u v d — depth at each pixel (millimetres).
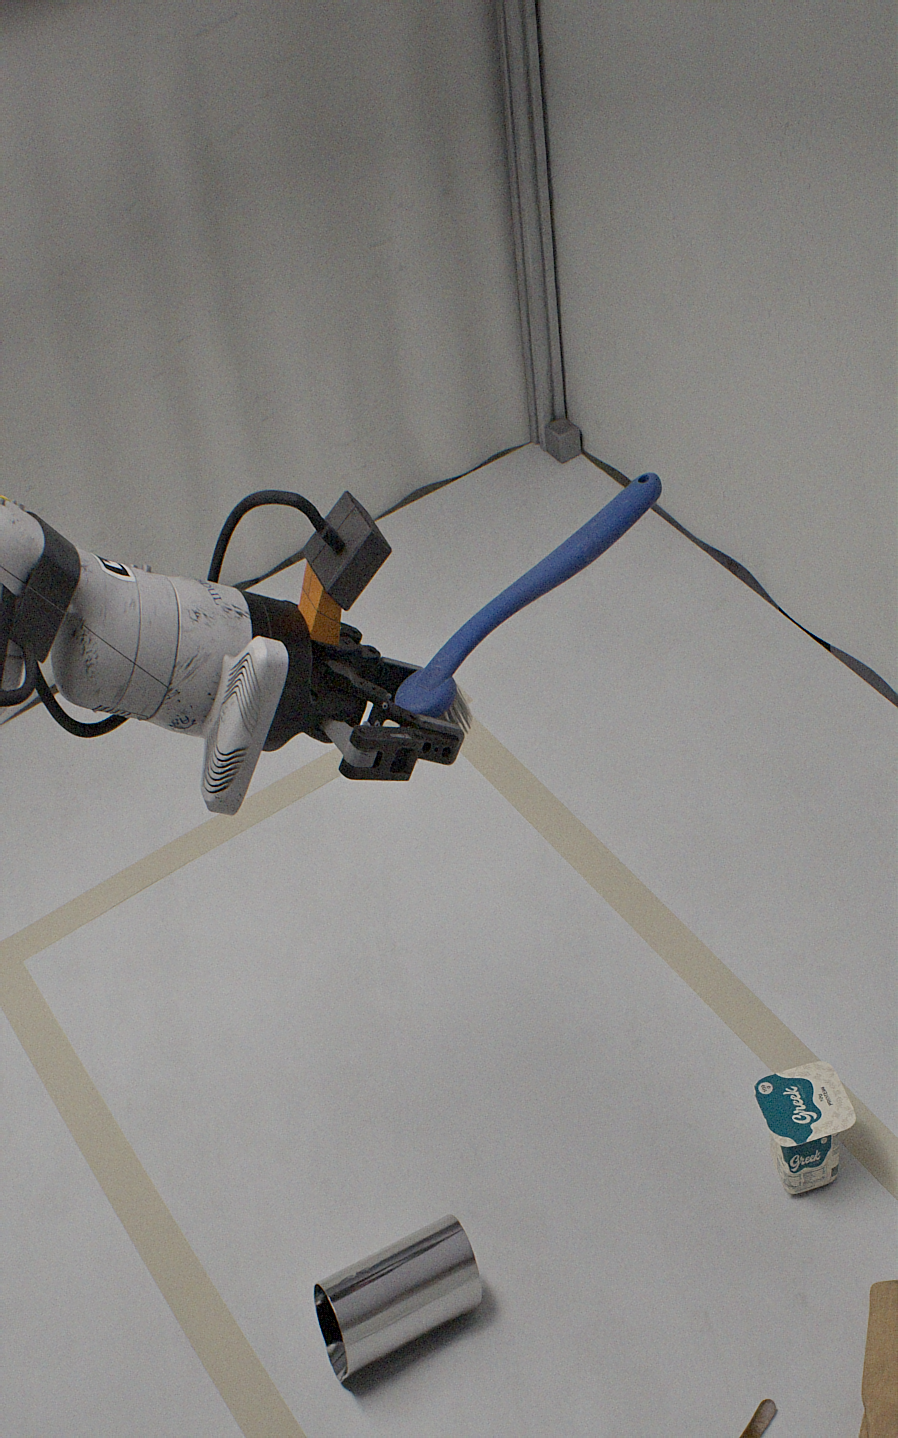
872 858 1666
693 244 1812
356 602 1963
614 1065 1534
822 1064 1446
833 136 1586
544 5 1865
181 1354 1384
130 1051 1580
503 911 1654
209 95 1740
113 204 1727
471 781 1766
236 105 1760
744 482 1896
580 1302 1392
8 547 1047
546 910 1651
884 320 1622
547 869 1684
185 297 1821
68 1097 1552
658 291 1888
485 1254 1425
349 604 1194
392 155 1886
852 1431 1310
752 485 1882
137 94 1695
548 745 1792
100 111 1677
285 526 2008
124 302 1780
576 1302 1393
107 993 1625
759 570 1925
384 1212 1456
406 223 1930
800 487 1803
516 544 2008
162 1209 1471
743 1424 1319
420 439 2065
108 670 1110
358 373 1974
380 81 1841
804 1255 1406
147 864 1727
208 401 1887
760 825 1702
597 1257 1417
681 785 1743
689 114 1740
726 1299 1386
